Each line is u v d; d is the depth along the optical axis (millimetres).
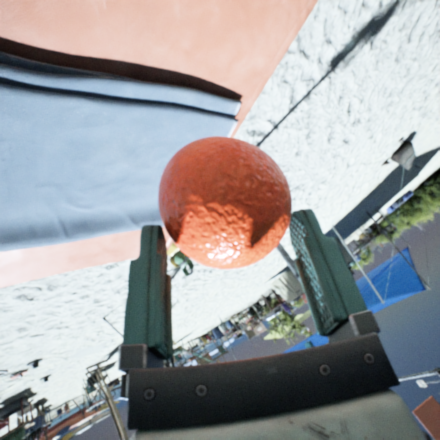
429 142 4559
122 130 361
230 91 432
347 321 99
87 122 316
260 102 1242
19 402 3764
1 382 2598
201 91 385
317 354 81
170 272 2519
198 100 397
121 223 526
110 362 5424
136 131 378
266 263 4810
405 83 1877
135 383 75
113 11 243
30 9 211
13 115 252
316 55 1139
